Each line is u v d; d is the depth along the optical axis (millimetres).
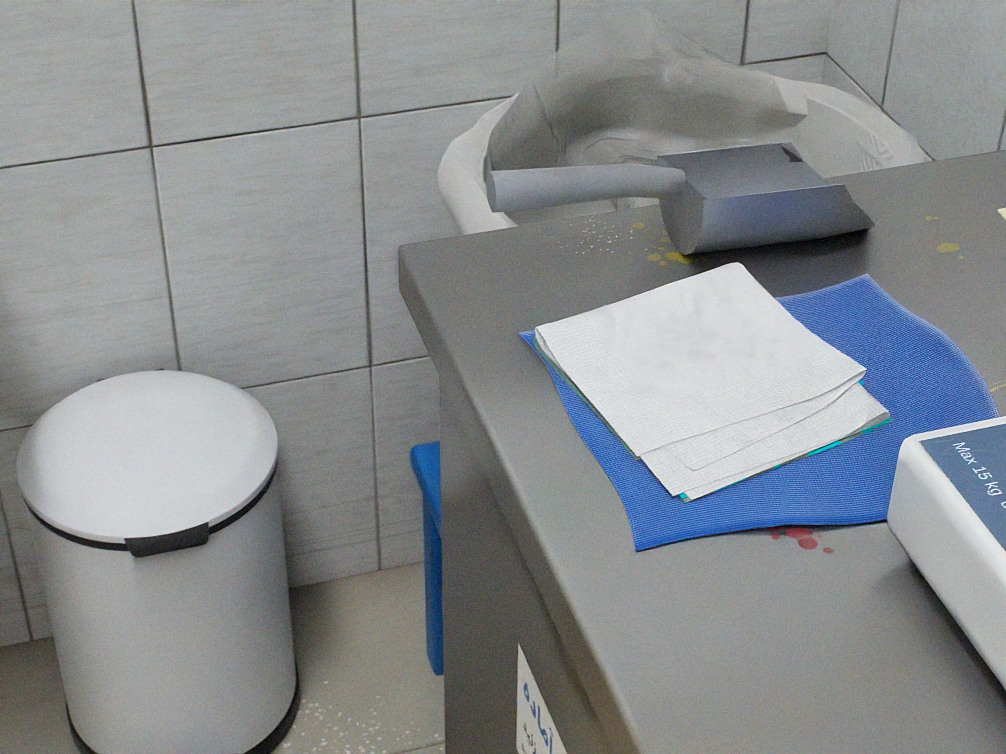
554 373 944
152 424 1658
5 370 1743
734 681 766
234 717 1765
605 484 872
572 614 803
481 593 1074
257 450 1659
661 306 968
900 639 788
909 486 794
